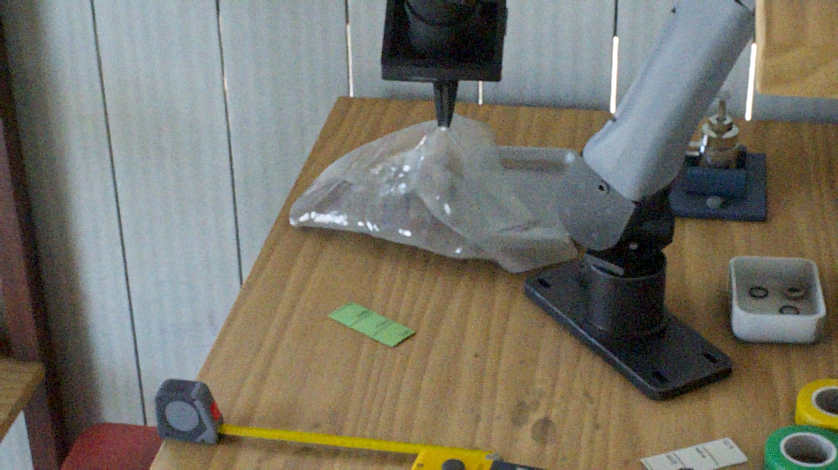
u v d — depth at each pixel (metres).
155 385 1.976
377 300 1.358
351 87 1.743
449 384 1.253
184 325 1.924
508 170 1.543
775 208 1.479
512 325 1.322
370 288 1.375
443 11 1.286
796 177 1.528
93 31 1.752
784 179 1.525
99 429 1.898
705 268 1.392
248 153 1.793
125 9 1.733
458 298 1.359
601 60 1.667
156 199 1.844
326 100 1.745
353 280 1.386
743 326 1.284
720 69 1.140
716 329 1.311
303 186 1.532
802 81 0.563
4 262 1.867
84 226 1.878
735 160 1.489
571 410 1.221
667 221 1.275
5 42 1.777
